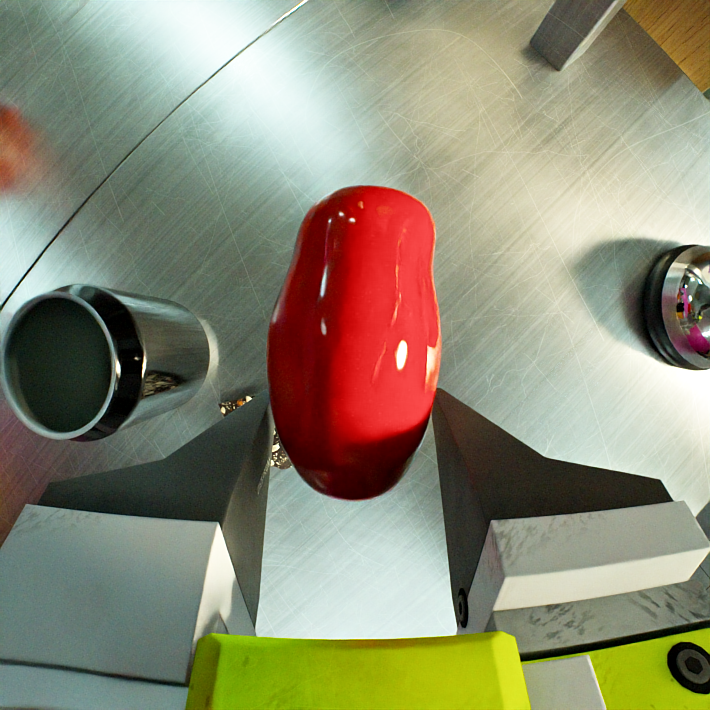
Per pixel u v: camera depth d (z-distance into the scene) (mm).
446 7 277
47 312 195
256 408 120
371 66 278
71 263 279
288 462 281
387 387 102
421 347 106
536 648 64
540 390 290
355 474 107
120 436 285
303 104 278
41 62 270
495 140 282
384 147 281
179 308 257
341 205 104
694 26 289
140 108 275
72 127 274
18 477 284
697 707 55
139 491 81
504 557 69
